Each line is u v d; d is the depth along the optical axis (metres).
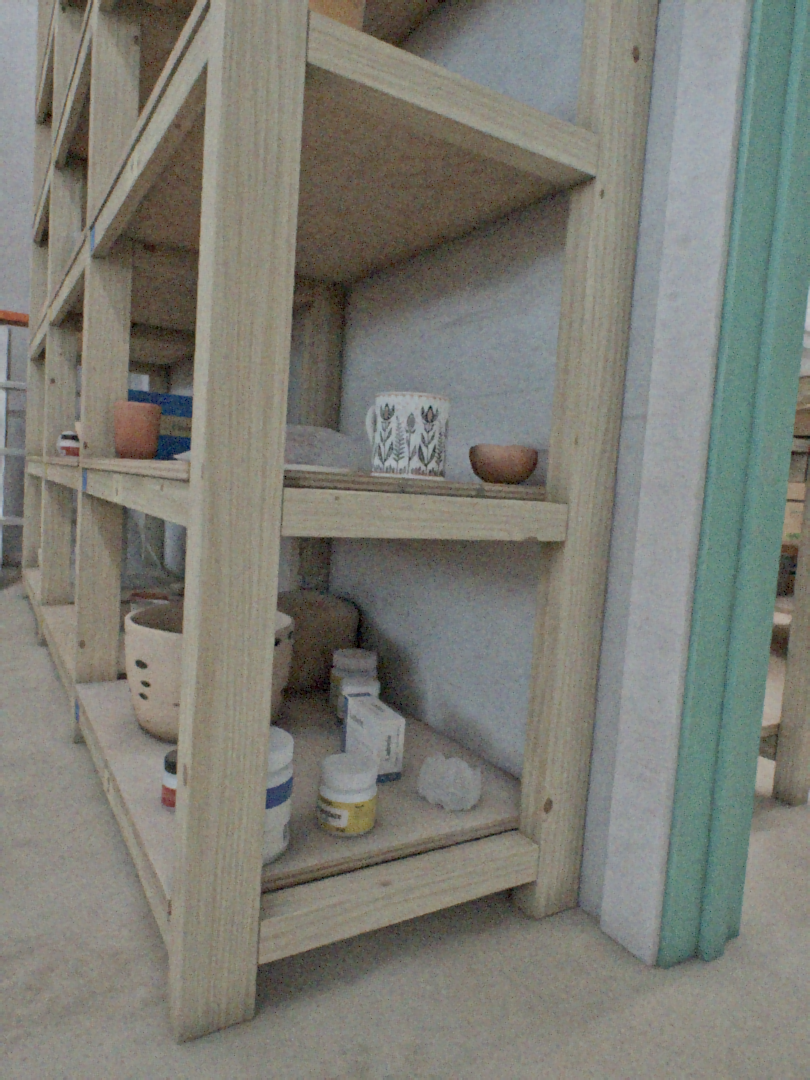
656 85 0.717
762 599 0.713
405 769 0.882
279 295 0.542
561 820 0.760
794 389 0.705
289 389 1.538
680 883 0.690
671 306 0.683
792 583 2.464
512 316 0.903
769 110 0.642
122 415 1.061
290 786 0.665
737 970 0.697
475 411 0.967
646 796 0.698
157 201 0.943
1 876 0.770
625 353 0.740
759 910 0.803
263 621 0.562
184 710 0.559
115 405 1.068
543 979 0.665
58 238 1.658
